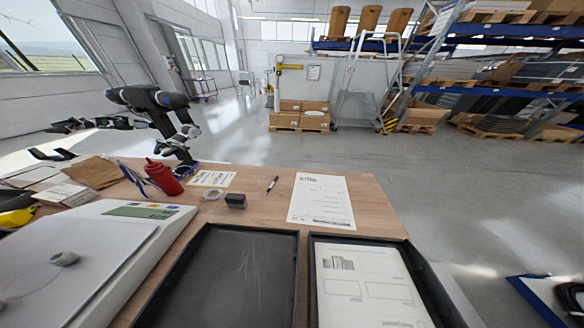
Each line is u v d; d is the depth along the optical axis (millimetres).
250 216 495
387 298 321
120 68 3890
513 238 1293
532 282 901
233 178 659
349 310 303
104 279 270
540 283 898
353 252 399
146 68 4513
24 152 2161
